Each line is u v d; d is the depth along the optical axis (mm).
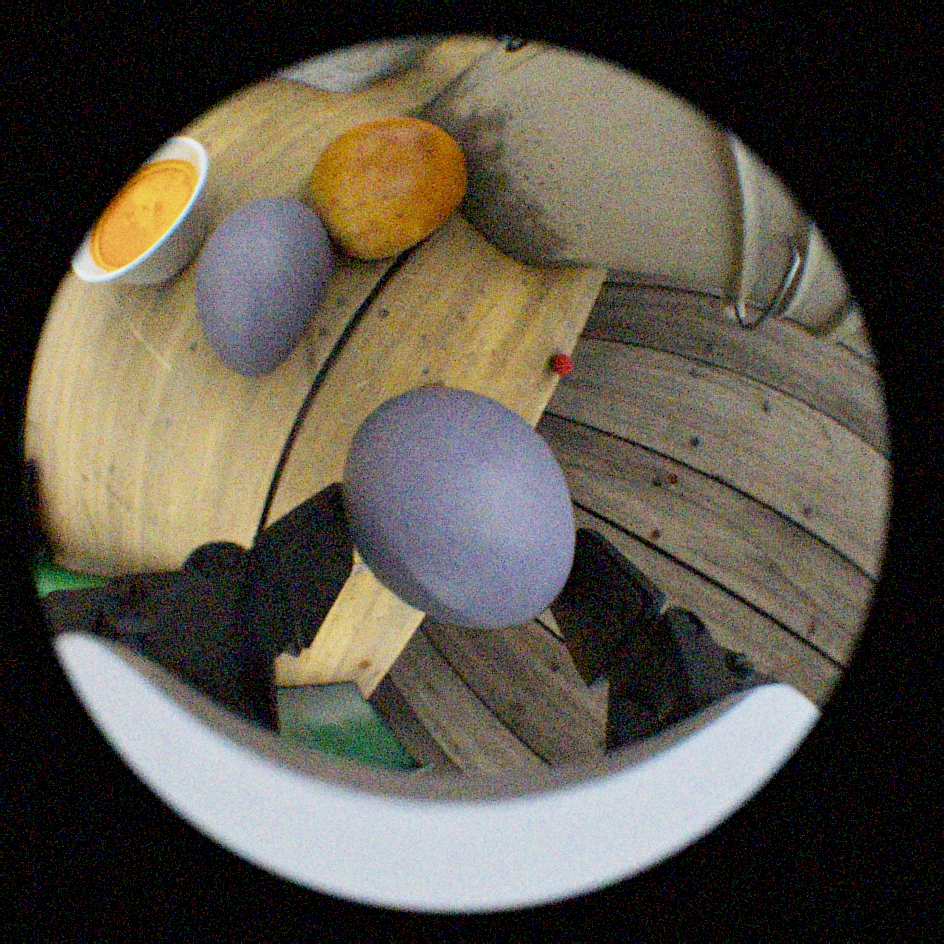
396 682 350
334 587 61
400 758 159
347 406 142
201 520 103
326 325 114
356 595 203
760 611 106
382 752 159
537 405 254
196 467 94
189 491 94
